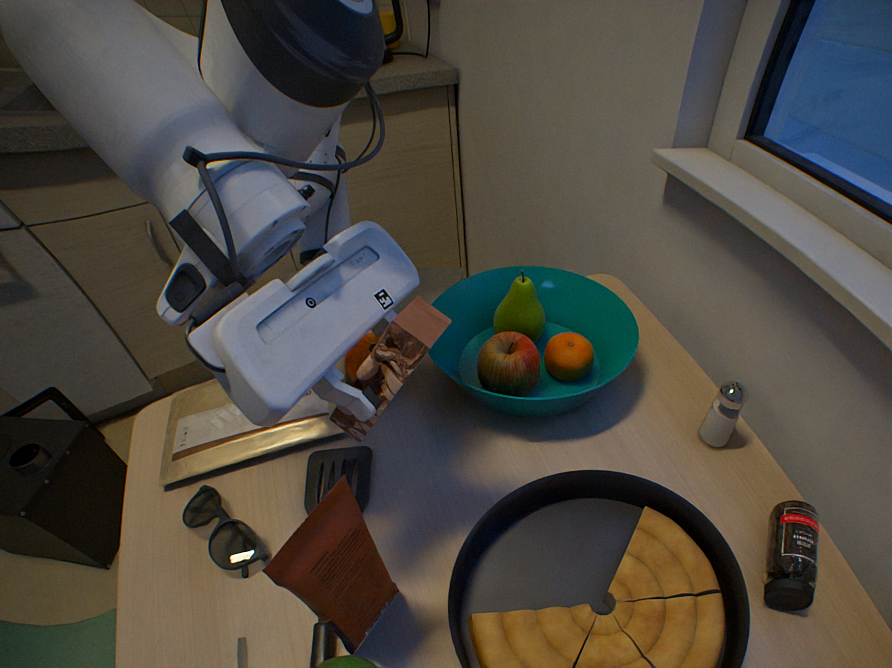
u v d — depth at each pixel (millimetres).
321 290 323
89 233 1080
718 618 415
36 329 1190
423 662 427
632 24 513
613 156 674
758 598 456
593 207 794
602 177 728
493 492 525
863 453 450
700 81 481
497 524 483
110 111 223
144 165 239
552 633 412
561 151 811
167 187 248
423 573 475
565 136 775
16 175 953
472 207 1433
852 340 418
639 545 455
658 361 639
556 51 683
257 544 467
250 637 435
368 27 248
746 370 595
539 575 469
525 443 561
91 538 1186
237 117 275
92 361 1337
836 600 451
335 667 333
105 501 1234
